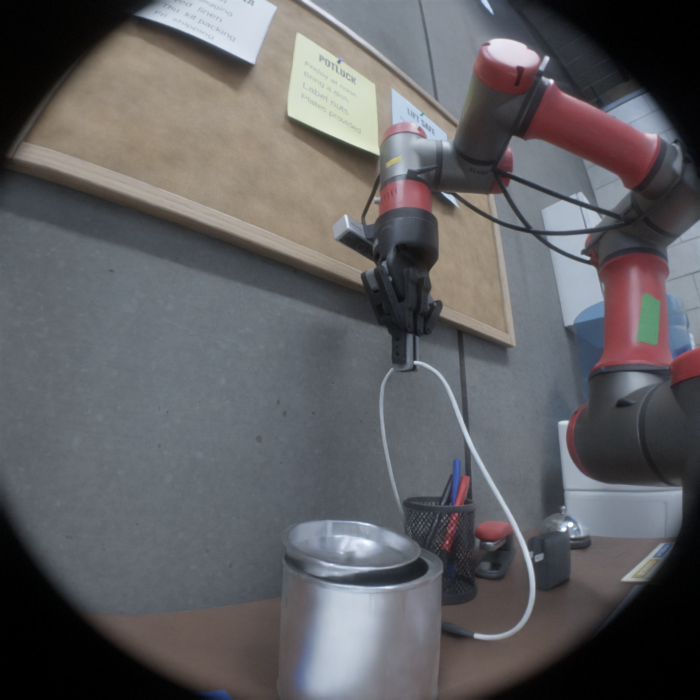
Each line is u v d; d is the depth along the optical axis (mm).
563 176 1616
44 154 270
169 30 391
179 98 382
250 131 438
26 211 273
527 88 280
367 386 480
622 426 260
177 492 306
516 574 382
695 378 188
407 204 365
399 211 358
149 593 267
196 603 288
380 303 346
